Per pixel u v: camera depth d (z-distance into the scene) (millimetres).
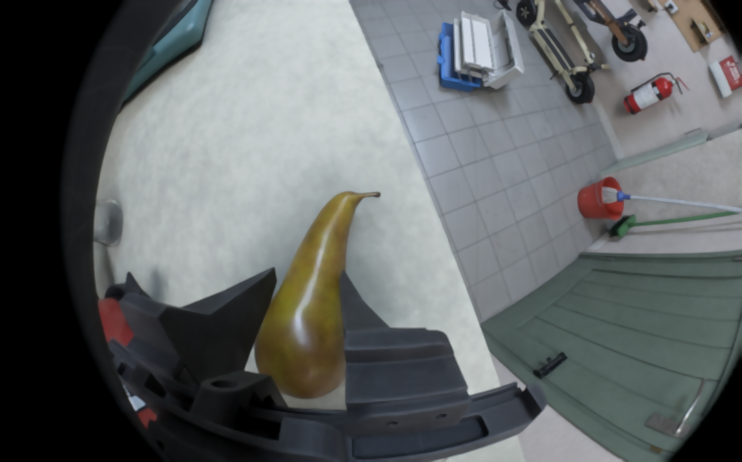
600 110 1416
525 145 1259
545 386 479
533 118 1304
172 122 133
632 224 1023
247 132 148
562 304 878
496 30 1171
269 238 142
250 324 81
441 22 1302
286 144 153
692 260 482
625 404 264
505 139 1234
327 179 155
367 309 81
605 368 424
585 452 211
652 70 841
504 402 51
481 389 151
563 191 1267
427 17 1290
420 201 164
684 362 216
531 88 1348
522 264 1146
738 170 304
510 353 723
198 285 124
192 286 122
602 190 1111
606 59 1156
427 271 158
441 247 162
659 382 241
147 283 109
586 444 231
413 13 1276
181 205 129
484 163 1185
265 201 144
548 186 1247
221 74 148
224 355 59
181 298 118
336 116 162
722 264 303
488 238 1129
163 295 113
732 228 334
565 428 312
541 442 308
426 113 1167
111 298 67
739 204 321
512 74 1013
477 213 1137
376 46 1181
